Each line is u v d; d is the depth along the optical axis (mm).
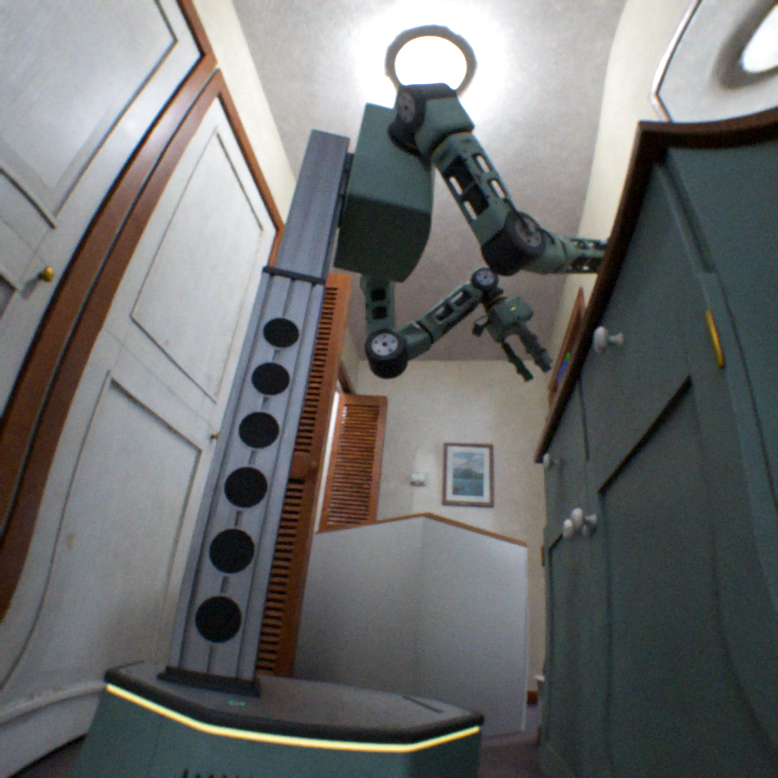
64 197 1006
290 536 1878
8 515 870
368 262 1093
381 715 536
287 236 905
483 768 1166
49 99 944
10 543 855
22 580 898
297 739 426
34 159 909
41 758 1001
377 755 430
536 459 1223
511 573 1960
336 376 2229
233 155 1837
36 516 931
